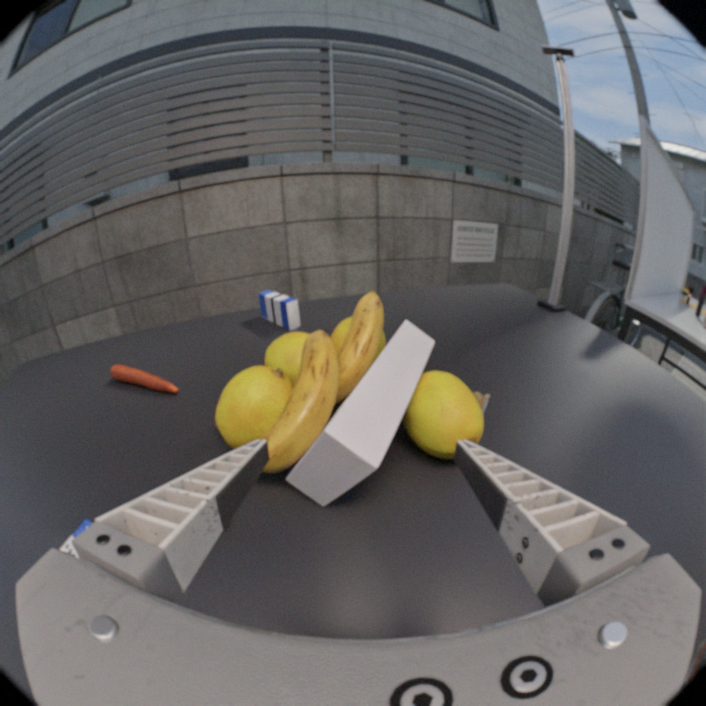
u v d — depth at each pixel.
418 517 0.201
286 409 0.210
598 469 0.206
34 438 0.235
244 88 0.721
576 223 1.498
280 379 0.243
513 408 0.306
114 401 0.330
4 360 0.734
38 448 0.222
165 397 0.342
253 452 0.117
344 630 0.125
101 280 0.861
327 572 0.163
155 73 0.537
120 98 0.534
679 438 0.199
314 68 0.747
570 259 1.637
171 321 1.063
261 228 1.017
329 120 0.894
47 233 0.642
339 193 1.040
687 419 0.220
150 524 0.058
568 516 0.062
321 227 1.090
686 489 0.136
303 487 0.209
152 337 0.525
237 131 0.814
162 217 0.857
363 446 0.165
